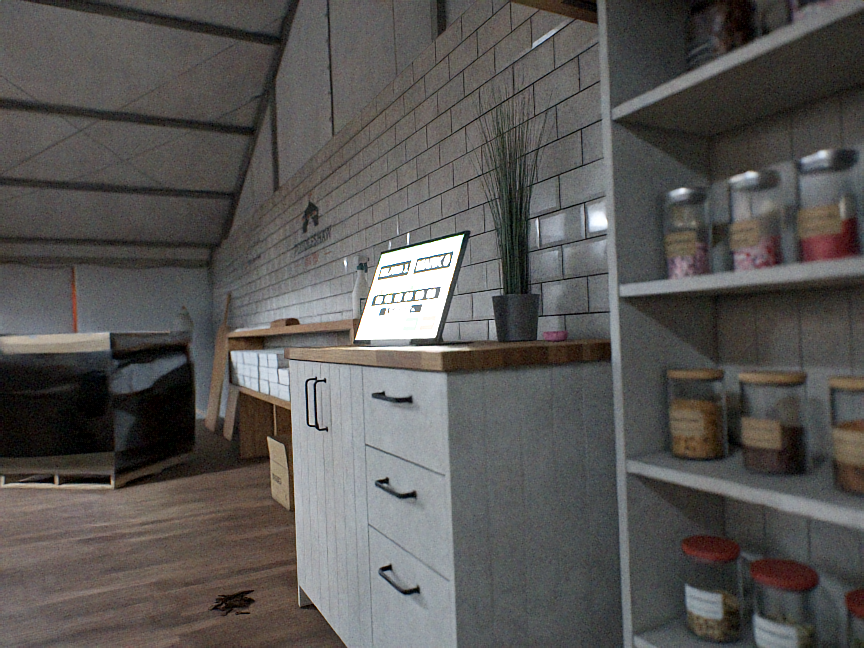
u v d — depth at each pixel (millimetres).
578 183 1658
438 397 1170
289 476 3344
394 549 1383
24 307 6934
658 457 1156
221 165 6398
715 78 972
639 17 1195
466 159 2172
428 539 1228
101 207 6687
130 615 2138
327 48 3965
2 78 4803
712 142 1273
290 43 4804
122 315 7388
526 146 1859
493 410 1188
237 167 6485
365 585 1556
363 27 3454
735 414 1246
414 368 1226
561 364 1269
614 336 1160
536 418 1236
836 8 794
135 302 7480
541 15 1775
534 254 1841
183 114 5574
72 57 4732
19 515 3475
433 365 1152
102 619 2116
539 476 1236
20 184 5986
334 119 3928
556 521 1253
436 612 1207
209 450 5298
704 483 997
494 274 2037
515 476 1208
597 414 1311
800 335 1124
